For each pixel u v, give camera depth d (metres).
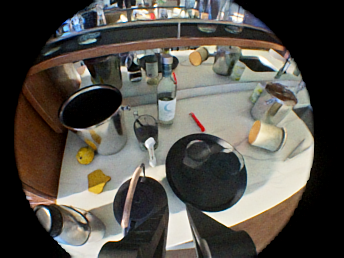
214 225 0.073
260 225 1.096
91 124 0.518
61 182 0.445
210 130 0.589
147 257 0.059
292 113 0.668
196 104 0.687
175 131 0.584
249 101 0.711
